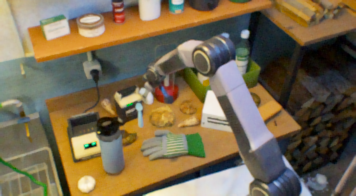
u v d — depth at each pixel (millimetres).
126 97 1474
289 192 835
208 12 1386
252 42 1773
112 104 1608
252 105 831
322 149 2215
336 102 1869
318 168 2402
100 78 1581
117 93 1442
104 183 1309
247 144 826
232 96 810
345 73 1930
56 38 1243
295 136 1927
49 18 1223
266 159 818
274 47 1949
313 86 1816
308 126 1955
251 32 1725
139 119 1476
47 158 1699
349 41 2041
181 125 1500
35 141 1617
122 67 1593
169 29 1311
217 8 1409
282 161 845
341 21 1514
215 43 808
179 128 1508
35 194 1767
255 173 850
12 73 1387
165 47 1623
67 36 1253
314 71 1980
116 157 1260
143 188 1310
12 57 1345
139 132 1489
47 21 1209
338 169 2398
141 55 1594
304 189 1271
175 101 1628
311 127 1947
